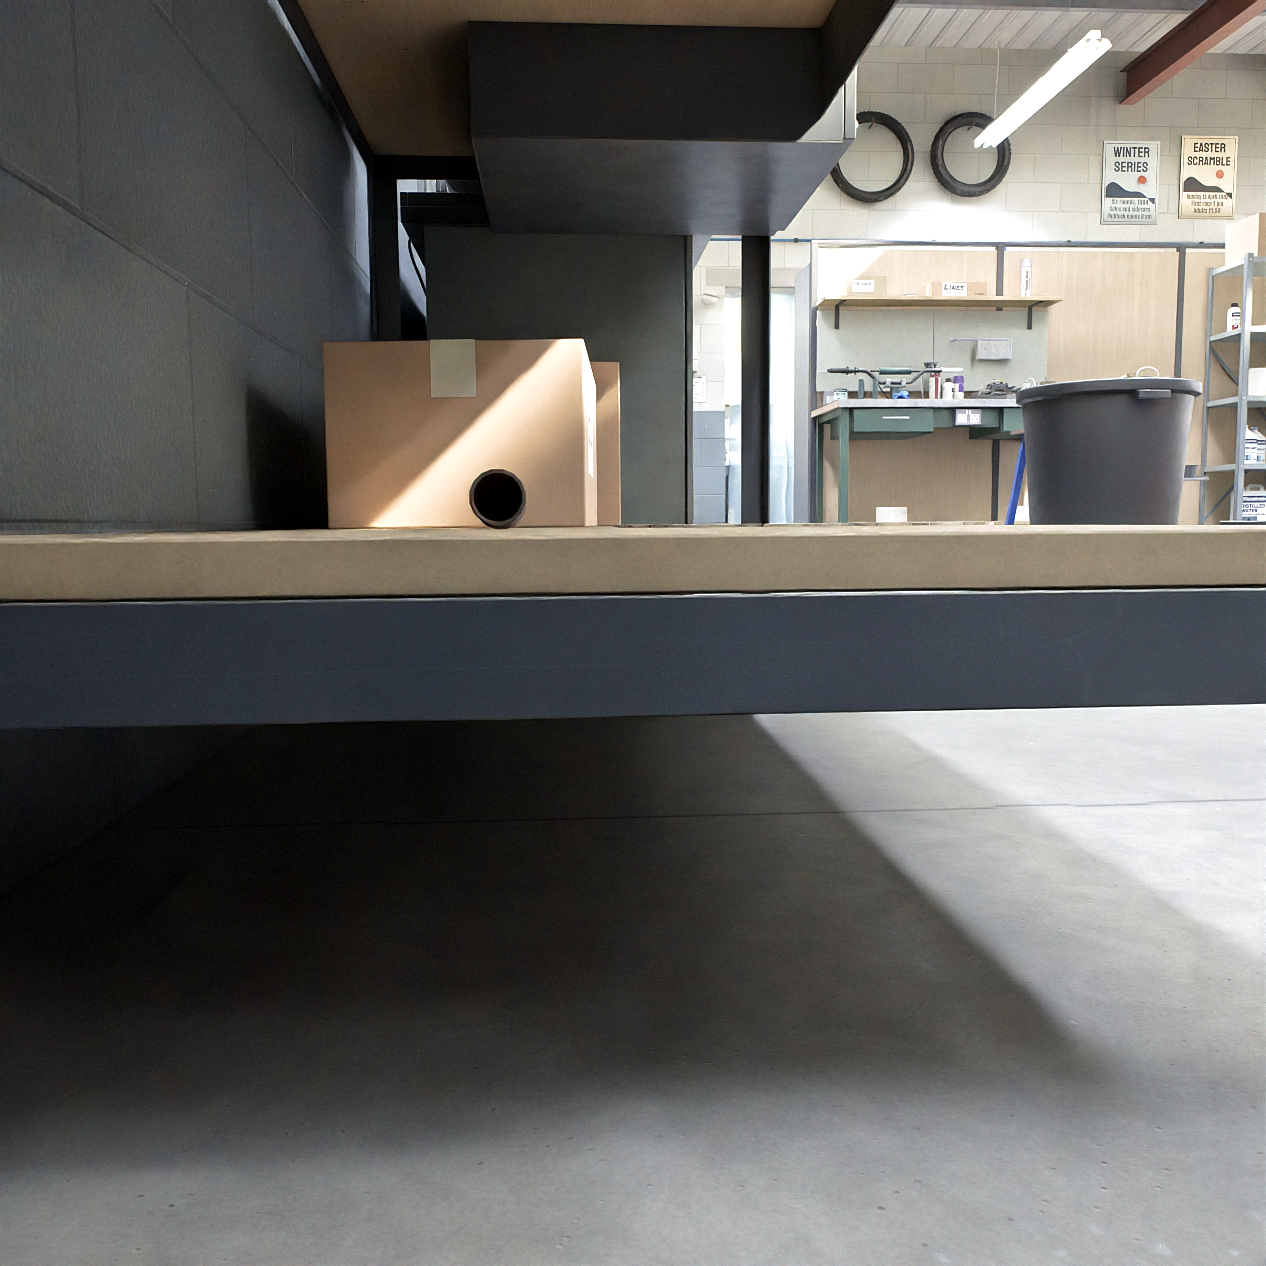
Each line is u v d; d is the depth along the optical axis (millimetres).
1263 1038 473
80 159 793
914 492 6814
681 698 361
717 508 8884
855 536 365
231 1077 447
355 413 1174
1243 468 6520
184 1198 366
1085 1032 480
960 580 368
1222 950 570
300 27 1345
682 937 594
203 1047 473
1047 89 7253
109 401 839
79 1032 488
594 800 890
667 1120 412
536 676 357
